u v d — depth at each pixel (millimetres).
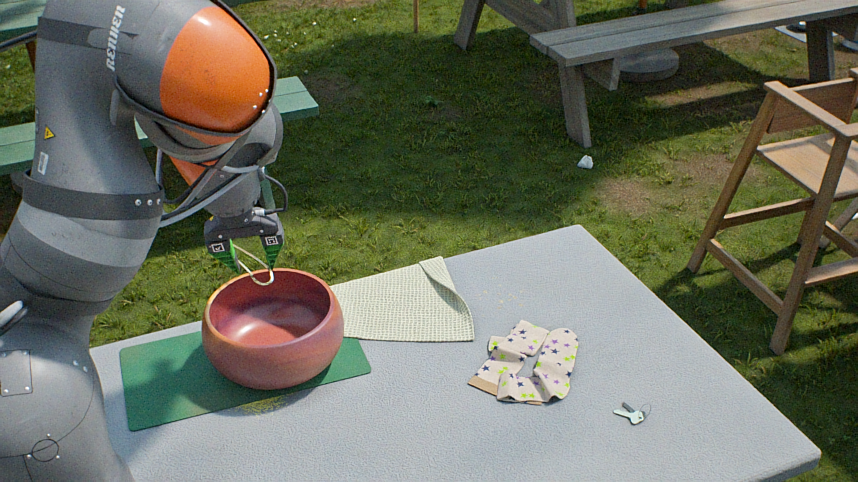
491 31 4852
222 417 1457
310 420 1448
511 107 4088
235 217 1340
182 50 795
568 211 3348
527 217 3319
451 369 1544
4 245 888
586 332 1621
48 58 815
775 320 2803
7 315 870
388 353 1581
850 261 2614
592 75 3621
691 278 2969
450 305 1686
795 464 1366
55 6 805
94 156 838
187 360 1569
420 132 3898
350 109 4095
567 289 1728
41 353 909
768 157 2632
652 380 1515
